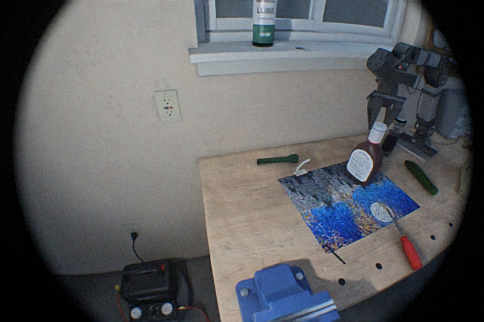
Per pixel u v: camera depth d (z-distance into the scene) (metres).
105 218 0.907
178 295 0.983
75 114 0.599
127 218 0.943
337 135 0.957
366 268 0.473
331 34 0.738
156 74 0.599
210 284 1.196
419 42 0.749
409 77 0.481
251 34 0.675
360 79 0.795
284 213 0.616
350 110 0.882
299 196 0.669
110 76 0.565
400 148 0.894
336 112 0.869
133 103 0.633
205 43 0.638
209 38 0.651
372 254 0.503
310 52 0.575
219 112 0.730
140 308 0.880
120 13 0.478
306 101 0.796
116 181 0.797
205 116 0.726
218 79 0.658
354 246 0.524
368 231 0.559
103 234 0.973
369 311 1.032
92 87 0.568
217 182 0.717
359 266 0.479
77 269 1.125
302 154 0.852
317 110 0.836
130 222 0.965
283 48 0.579
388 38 0.800
